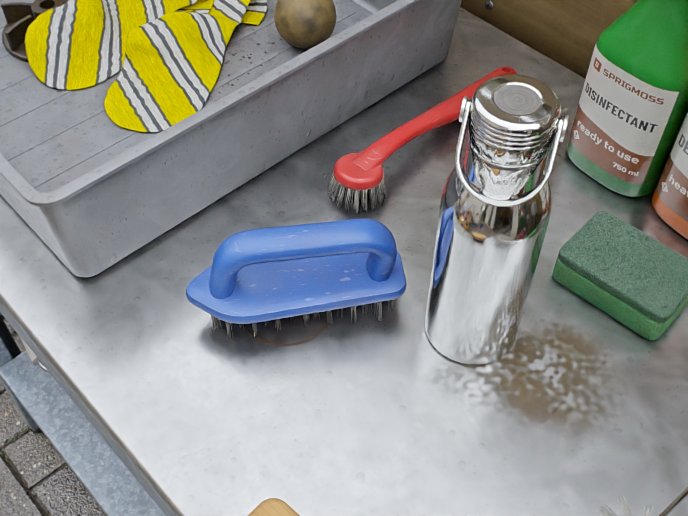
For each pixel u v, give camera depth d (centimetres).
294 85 68.4
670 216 68.8
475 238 50.7
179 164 64.5
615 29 64.1
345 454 56.8
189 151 64.4
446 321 58.5
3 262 67.6
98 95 80.1
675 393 59.7
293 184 73.0
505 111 45.6
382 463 56.4
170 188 65.7
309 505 54.5
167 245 68.7
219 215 70.8
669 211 68.6
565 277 64.9
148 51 81.3
